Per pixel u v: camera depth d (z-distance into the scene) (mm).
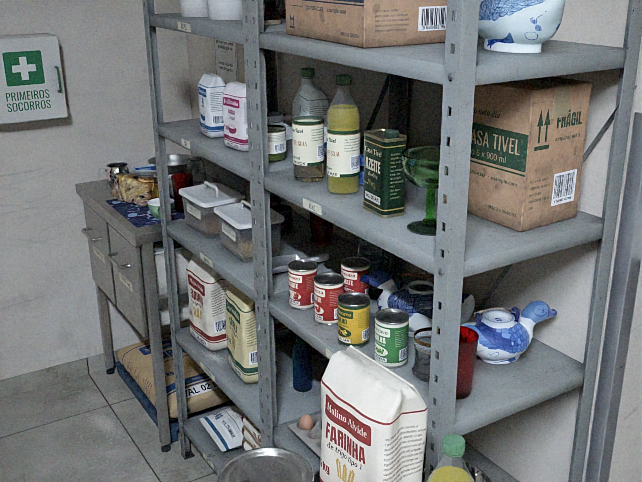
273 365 2129
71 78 3100
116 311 3508
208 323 2575
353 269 1950
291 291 1965
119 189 2922
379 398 1220
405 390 1215
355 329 1757
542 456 1906
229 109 2130
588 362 1653
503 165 1499
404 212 1607
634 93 1486
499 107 1478
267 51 2639
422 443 1262
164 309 2839
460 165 1284
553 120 1459
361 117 2293
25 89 2893
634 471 1837
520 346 1670
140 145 3336
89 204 3123
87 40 3089
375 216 1599
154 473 2849
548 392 1615
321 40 1620
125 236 2765
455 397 1454
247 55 1836
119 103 3233
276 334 2687
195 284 2602
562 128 1480
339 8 1527
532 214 1505
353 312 1742
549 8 1327
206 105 2263
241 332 2356
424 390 1602
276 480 1241
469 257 1380
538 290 1808
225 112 2146
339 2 1523
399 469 1253
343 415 1275
